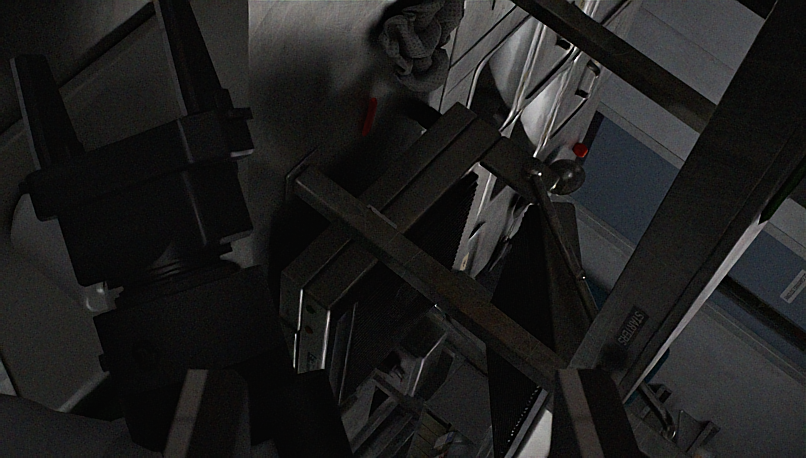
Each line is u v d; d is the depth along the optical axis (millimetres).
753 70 775
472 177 1577
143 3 896
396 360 1914
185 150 590
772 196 875
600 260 6770
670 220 941
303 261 1468
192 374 191
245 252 1409
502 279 1718
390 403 4851
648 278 1015
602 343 1139
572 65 2148
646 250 990
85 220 616
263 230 1411
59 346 1125
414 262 1338
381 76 1405
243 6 999
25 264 974
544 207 1525
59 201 617
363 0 1224
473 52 1634
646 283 1022
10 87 827
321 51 1220
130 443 667
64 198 616
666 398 7273
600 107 5844
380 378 2454
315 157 1387
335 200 1365
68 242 621
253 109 1175
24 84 635
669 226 947
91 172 609
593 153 6276
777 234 5608
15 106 846
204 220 597
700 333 6599
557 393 194
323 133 1370
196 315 590
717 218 901
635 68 1500
